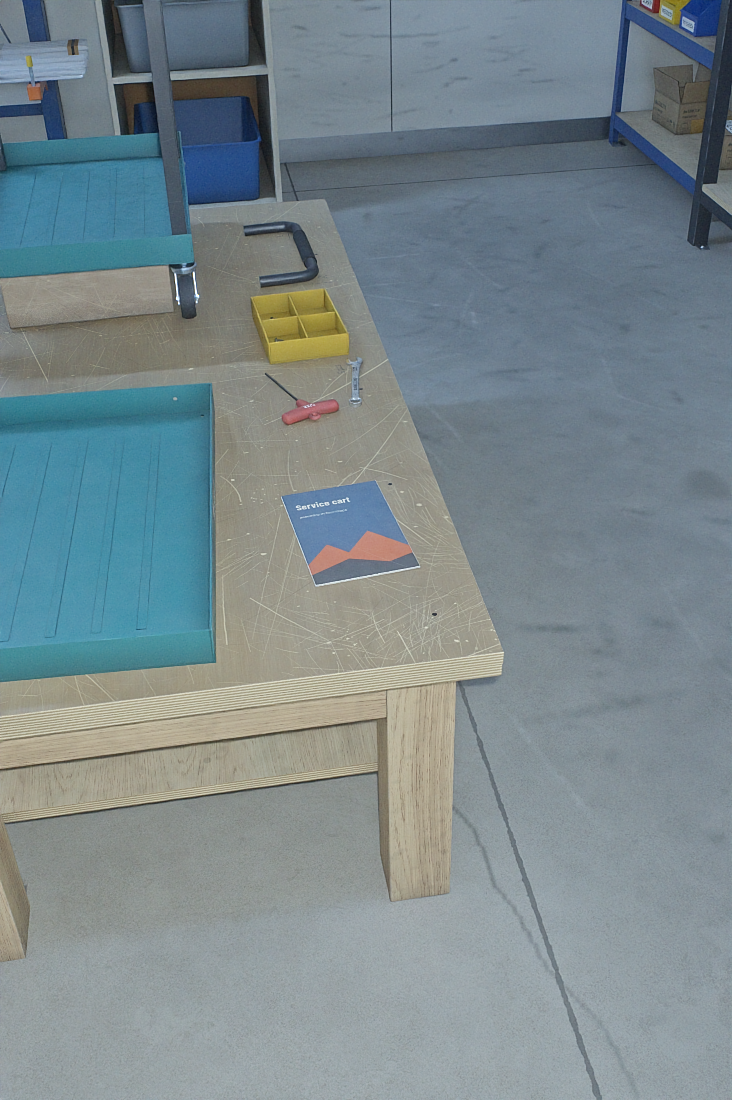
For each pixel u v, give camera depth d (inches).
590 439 106.85
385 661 52.99
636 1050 58.15
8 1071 57.92
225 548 60.45
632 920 64.39
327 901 65.83
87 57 154.19
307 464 67.06
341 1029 59.41
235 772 63.46
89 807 62.21
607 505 97.95
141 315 84.30
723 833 69.22
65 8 157.80
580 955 62.65
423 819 61.94
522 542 93.84
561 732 76.33
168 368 77.34
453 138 176.88
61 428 70.83
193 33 140.13
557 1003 60.35
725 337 123.51
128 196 88.68
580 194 160.80
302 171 171.36
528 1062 57.75
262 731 56.18
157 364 77.85
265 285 87.63
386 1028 59.40
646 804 71.17
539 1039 58.74
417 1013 60.05
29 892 66.76
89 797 62.20
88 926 64.79
